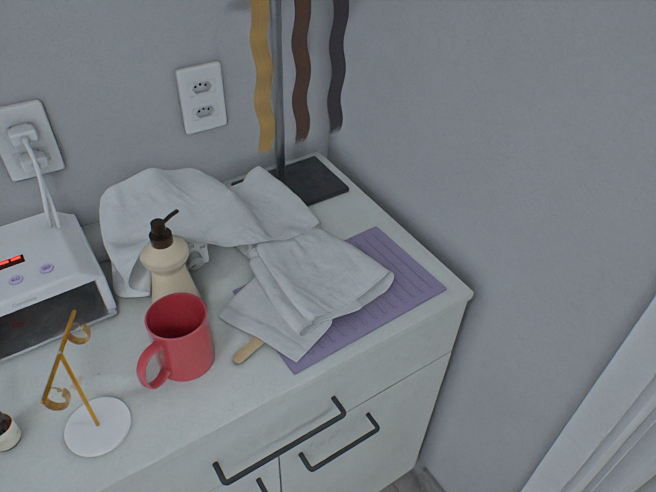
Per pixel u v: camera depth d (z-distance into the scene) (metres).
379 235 0.966
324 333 0.798
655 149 0.567
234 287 0.864
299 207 0.978
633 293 0.652
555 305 0.769
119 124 0.882
